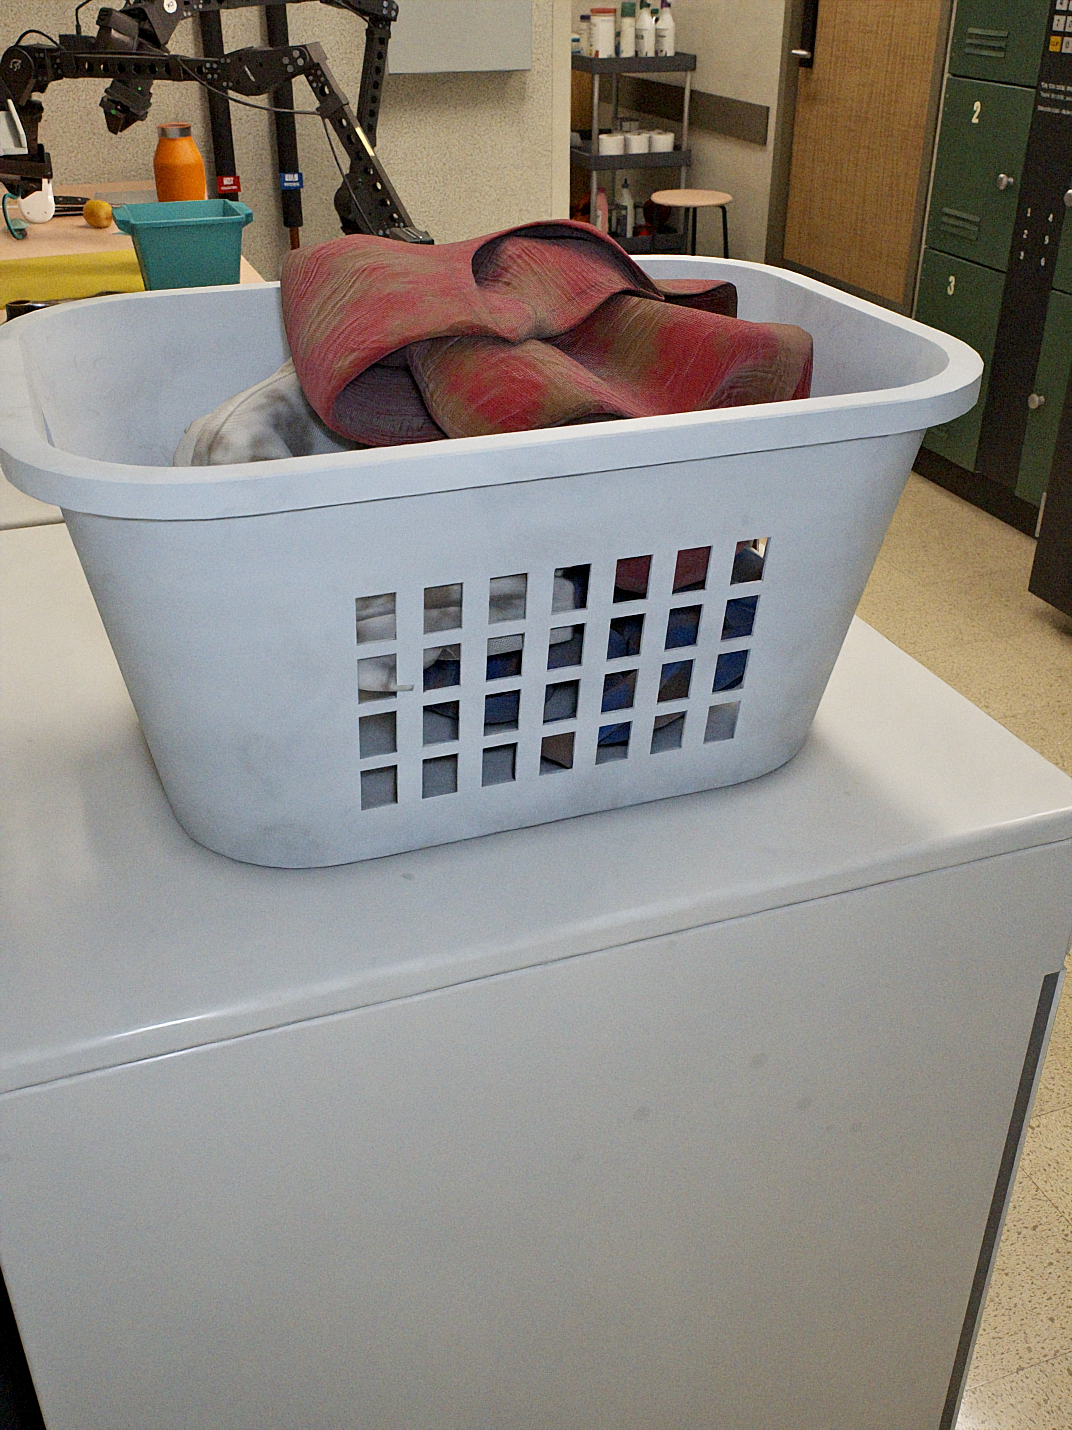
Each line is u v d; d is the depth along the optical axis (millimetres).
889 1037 859
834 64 4910
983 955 853
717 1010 793
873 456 726
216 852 780
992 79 3381
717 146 5712
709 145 5773
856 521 751
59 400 837
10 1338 1237
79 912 736
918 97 4504
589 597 716
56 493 604
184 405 906
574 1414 929
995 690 2885
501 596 719
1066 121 3174
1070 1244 1671
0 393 696
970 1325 1056
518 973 727
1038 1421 1473
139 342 883
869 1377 1040
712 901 752
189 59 2223
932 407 701
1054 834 824
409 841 777
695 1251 892
